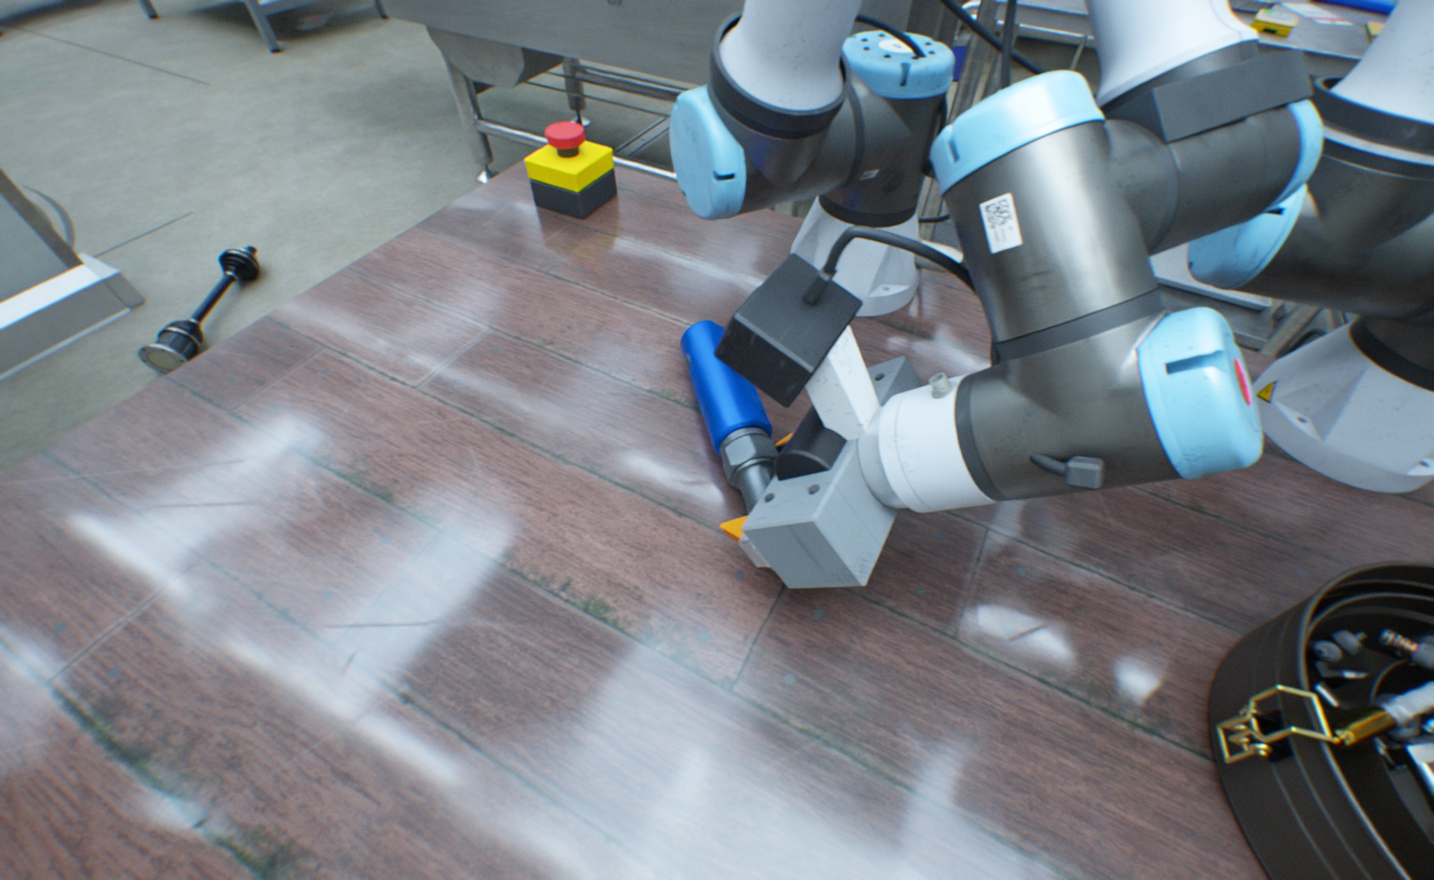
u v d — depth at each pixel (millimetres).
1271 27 1171
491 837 290
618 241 636
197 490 417
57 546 385
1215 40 245
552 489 426
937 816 300
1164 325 218
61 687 329
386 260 604
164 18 3736
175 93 2965
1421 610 330
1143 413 213
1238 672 324
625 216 670
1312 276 371
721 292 582
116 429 451
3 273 1616
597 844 289
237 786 300
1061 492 255
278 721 321
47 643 344
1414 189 327
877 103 437
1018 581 387
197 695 328
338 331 531
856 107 431
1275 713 283
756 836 293
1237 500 434
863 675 346
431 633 355
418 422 463
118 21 3686
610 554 393
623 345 528
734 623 364
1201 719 333
